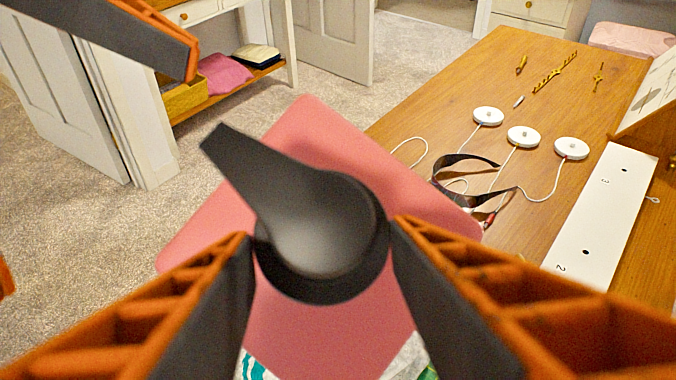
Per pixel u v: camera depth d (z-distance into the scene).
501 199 0.784
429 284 0.074
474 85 1.085
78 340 0.056
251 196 0.088
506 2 2.156
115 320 0.063
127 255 1.841
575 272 0.639
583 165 0.847
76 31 0.145
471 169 0.847
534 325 0.050
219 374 0.070
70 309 1.650
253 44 2.820
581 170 0.836
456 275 0.064
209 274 0.076
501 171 0.840
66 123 2.173
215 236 0.139
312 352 0.132
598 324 0.050
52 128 2.313
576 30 2.258
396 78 2.901
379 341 0.135
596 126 0.943
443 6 3.848
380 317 0.135
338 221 0.086
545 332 0.050
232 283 0.086
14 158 2.375
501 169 0.841
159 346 0.050
